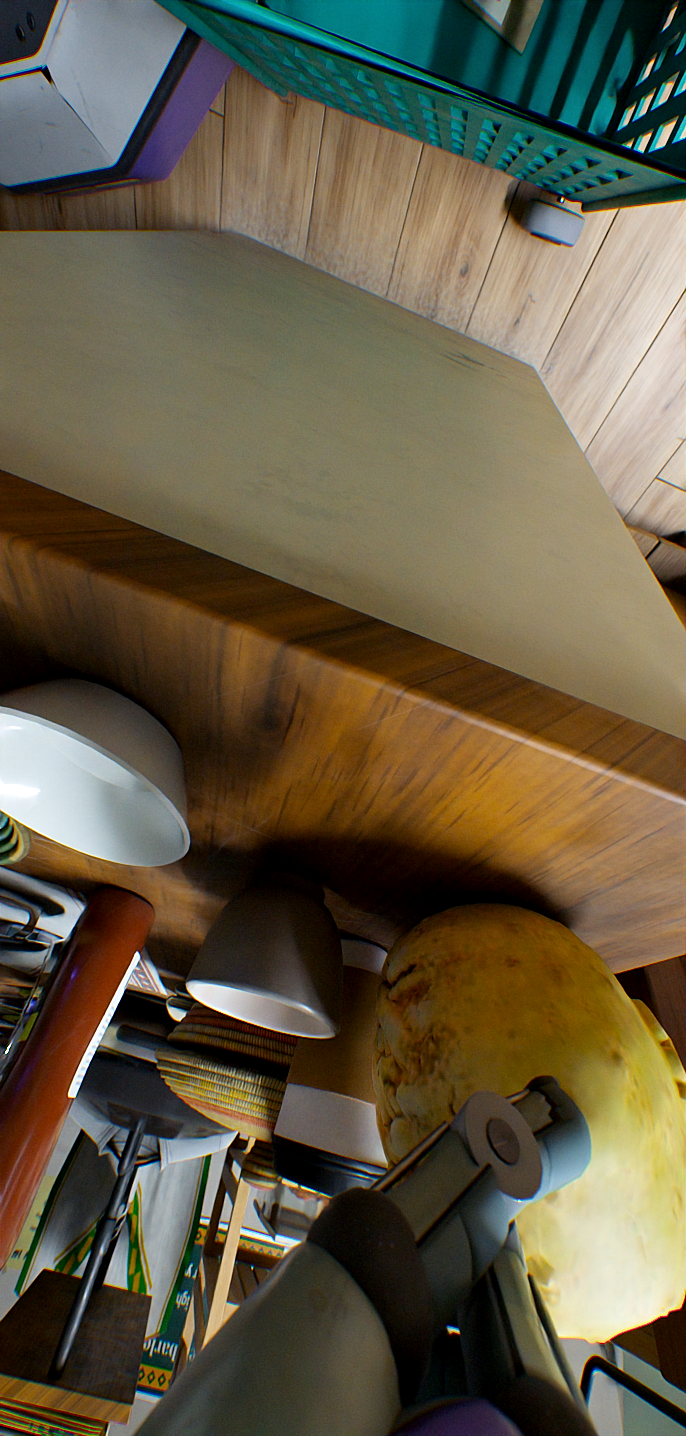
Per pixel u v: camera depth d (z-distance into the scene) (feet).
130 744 0.411
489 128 1.115
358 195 1.934
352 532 0.630
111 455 0.569
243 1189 4.029
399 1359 0.191
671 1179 0.381
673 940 0.601
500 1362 0.203
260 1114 0.971
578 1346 7.692
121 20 1.311
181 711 0.469
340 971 0.634
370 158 1.855
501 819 0.486
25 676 0.484
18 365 0.645
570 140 0.926
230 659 0.399
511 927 0.522
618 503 2.558
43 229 2.236
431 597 0.584
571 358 2.162
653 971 0.769
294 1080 0.725
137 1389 6.199
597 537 0.921
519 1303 0.244
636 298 1.977
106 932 0.898
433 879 0.623
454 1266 0.225
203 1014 1.140
